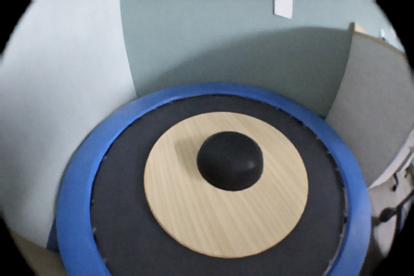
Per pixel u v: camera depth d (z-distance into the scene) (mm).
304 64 495
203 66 618
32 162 153
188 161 270
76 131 366
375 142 236
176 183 232
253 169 217
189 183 233
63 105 286
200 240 158
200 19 452
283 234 150
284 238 156
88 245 116
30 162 144
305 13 308
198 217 186
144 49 571
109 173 260
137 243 157
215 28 476
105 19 340
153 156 280
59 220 125
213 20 449
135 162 288
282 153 279
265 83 624
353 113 398
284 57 504
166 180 236
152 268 128
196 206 200
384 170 154
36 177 162
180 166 261
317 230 148
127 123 387
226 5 389
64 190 183
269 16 384
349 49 312
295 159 263
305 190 202
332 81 493
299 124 394
